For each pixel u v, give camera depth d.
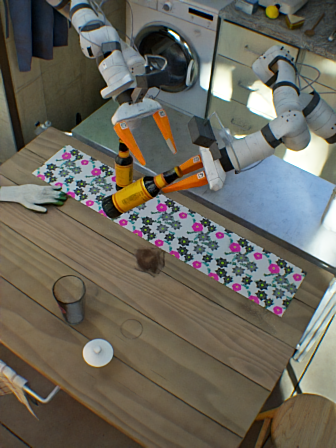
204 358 1.324
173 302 1.433
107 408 1.218
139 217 1.631
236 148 1.182
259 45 2.318
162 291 1.455
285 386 2.029
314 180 1.835
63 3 1.416
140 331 1.367
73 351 1.315
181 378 1.283
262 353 1.341
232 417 1.219
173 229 1.606
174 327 1.381
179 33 2.604
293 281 1.500
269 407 1.966
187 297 1.447
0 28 2.073
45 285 1.445
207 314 1.413
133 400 1.236
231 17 2.283
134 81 1.243
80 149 1.829
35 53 2.289
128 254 1.535
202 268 1.514
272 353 1.342
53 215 1.618
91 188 1.703
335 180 2.584
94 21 1.286
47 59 2.304
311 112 1.398
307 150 2.567
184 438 1.178
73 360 1.298
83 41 1.241
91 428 1.872
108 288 1.451
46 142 1.845
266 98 2.505
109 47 1.241
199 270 1.509
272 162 1.884
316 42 2.155
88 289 1.445
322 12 2.372
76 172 1.749
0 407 1.896
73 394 1.237
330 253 1.615
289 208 1.735
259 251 1.568
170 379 1.280
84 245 1.547
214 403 1.242
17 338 1.327
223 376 1.292
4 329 1.342
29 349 1.309
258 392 1.266
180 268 1.512
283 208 1.733
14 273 1.464
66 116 2.852
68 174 1.740
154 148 1.896
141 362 1.307
